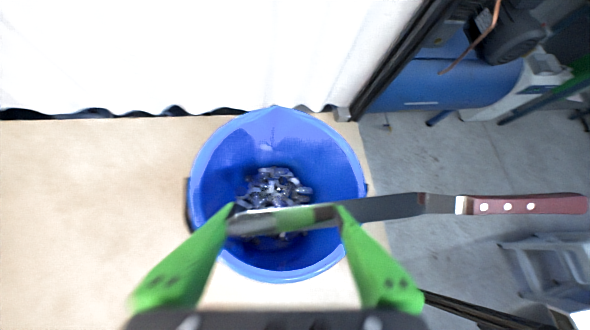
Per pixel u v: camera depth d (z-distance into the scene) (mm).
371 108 1328
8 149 490
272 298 508
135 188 520
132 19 360
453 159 1878
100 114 1092
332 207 180
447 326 1427
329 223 180
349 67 566
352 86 625
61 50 381
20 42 374
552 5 1531
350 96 667
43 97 478
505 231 1759
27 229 454
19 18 321
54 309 425
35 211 466
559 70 1563
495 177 1915
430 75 1236
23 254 440
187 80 488
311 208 172
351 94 657
